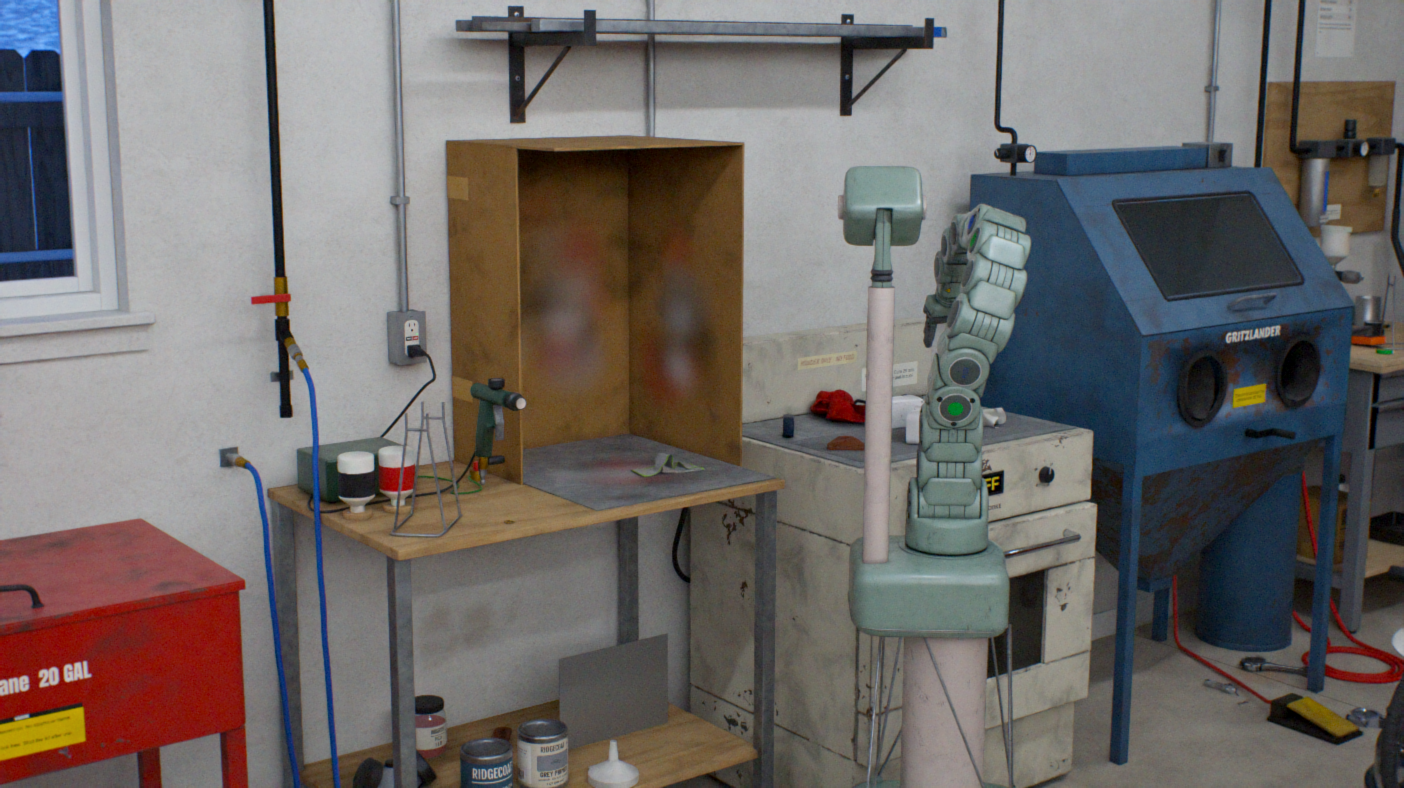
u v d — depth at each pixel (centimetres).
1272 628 536.5
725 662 427.1
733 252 382.3
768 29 399.1
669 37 414.7
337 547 381.7
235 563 367.7
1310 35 569.5
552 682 422.8
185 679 301.8
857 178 330.3
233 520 365.9
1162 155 484.6
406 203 375.5
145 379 349.7
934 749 347.6
